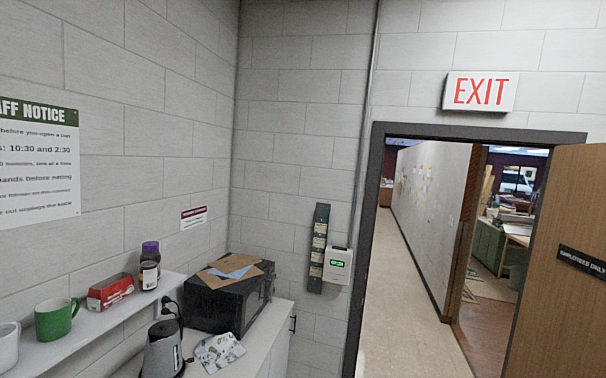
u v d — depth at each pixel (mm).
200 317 1372
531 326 1338
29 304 780
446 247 3314
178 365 1088
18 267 744
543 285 1291
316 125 1639
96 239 954
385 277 4278
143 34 1039
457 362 2540
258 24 1669
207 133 1518
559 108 1314
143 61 1053
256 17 1667
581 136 1293
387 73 1502
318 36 1580
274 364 1474
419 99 1473
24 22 693
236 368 1174
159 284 1083
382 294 3717
